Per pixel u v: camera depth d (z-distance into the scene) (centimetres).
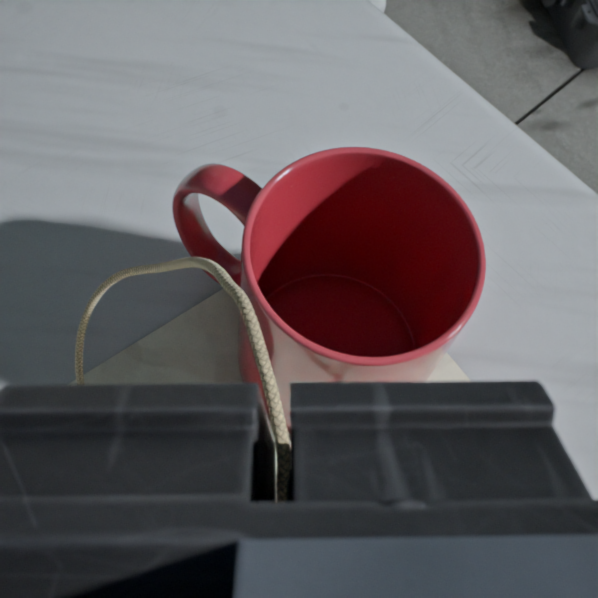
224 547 5.5
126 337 33.9
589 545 5.5
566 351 35.6
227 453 7.0
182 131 38.8
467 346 35.2
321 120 39.9
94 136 38.2
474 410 7.4
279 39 42.0
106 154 37.8
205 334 34.3
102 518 5.7
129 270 25.8
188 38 41.4
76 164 37.4
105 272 35.1
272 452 13.4
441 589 5.1
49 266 35.0
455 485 6.6
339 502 5.9
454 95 41.5
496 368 34.9
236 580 5.2
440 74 42.0
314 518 5.7
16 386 7.7
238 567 5.3
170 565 5.6
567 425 34.0
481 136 40.5
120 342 33.8
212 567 5.6
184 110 39.3
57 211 36.2
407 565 5.3
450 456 7.0
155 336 34.0
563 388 34.8
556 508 5.8
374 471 6.8
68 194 36.7
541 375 34.9
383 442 7.2
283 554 5.4
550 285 37.1
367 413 7.4
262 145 38.9
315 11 43.1
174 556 5.6
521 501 5.9
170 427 7.4
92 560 5.6
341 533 5.6
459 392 7.6
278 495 15.8
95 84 39.5
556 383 34.8
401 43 42.7
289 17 42.7
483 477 6.7
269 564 5.3
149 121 38.9
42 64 39.8
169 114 39.2
